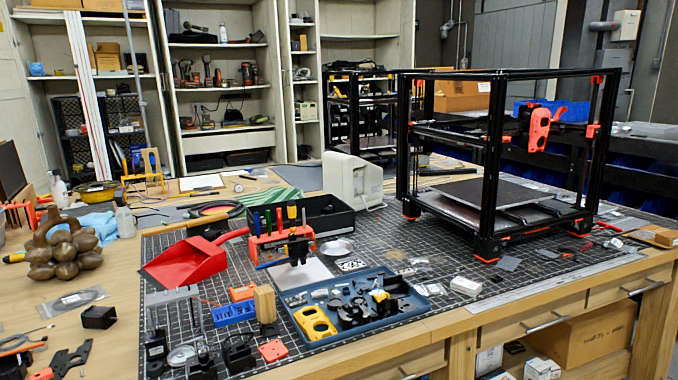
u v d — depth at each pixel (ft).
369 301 3.532
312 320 3.162
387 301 3.201
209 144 13.081
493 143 3.722
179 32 12.532
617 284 4.401
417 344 3.135
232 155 13.886
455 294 3.624
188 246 4.503
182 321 3.225
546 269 4.018
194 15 13.648
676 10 10.255
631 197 7.755
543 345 5.456
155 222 5.557
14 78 10.280
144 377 2.770
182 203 6.313
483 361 5.063
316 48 13.798
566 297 4.078
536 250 4.418
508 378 4.969
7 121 9.847
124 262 4.438
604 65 15.272
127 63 13.098
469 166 8.034
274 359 2.870
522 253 4.357
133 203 6.382
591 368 5.226
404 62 14.631
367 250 4.518
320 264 4.154
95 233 4.829
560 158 8.036
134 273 4.192
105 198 6.496
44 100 12.277
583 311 4.298
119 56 12.321
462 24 16.773
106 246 4.856
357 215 5.572
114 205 6.314
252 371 2.784
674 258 4.428
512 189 4.947
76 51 10.971
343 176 5.424
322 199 5.561
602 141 4.332
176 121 11.023
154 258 4.311
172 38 12.027
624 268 4.080
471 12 16.242
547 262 4.155
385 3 15.511
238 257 4.443
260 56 14.212
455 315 3.343
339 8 15.640
